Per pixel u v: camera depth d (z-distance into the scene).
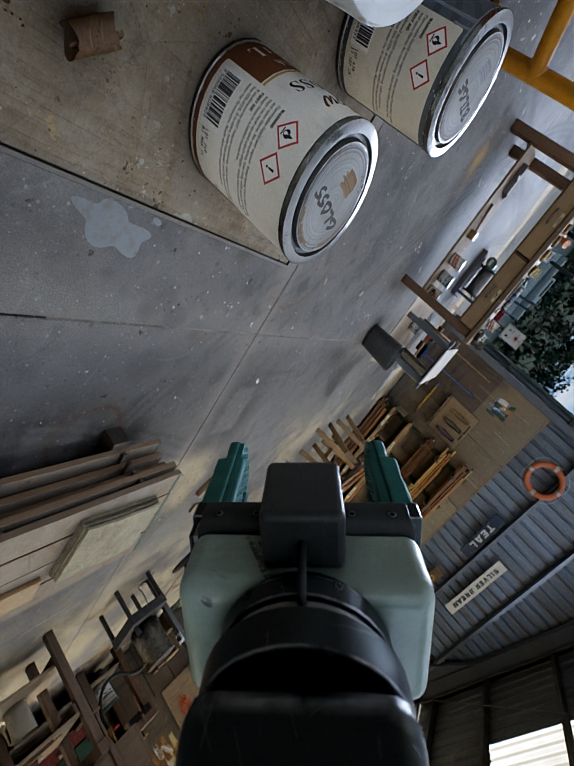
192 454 2.809
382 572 0.141
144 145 0.310
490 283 3.388
